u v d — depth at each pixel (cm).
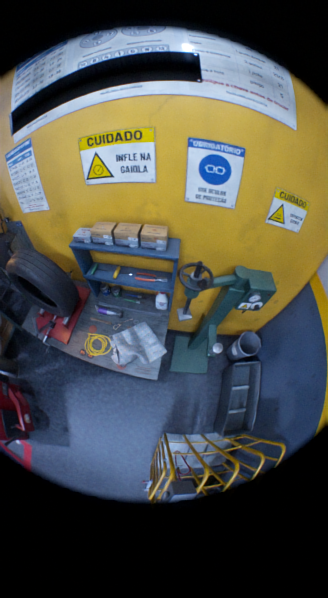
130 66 21.5
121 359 86.6
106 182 67.3
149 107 38.5
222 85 22.9
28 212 90.1
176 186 63.3
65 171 65.0
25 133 44.4
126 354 85.8
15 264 66.3
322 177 30.1
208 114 36.0
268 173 45.4
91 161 59.7
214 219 70.5
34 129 43.7
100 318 112.8
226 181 55.1
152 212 75.8
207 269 67.7
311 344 55.6
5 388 77.9
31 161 59.4
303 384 43.0
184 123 41.7
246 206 60.6
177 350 166.8
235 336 167.6
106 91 32.4
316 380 32.1
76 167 63.0
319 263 63.7
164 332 104.4
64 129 46.9
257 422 63.1
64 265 128.1
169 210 73.0
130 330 100.2
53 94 29.0
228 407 89.1
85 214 84.2
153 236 71.8
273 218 58.9
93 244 83.0
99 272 106.3
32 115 36.2
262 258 78.4
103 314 112.2
